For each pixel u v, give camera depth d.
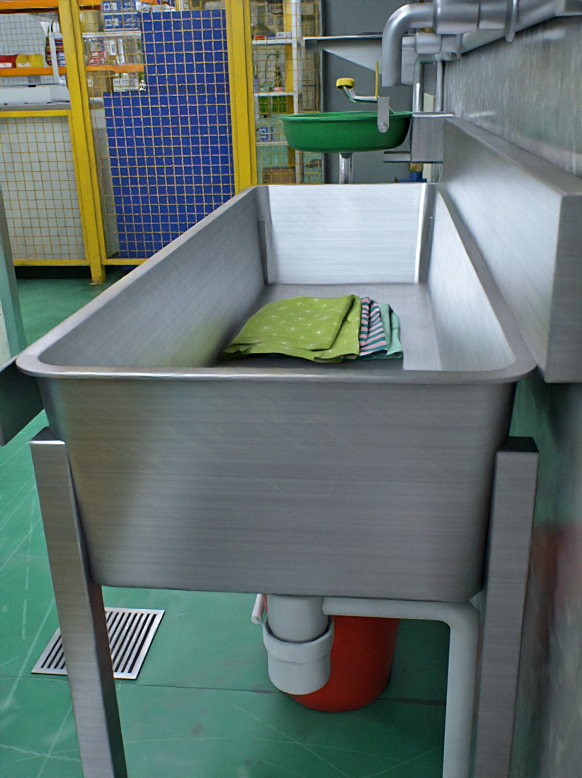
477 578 0.613
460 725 0.813
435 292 1.327
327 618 0.798
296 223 1.580
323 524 0.599
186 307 1.014
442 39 1.186
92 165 4.191
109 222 4.698
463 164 1.106
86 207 4.263
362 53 2.100
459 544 0.593
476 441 0.555
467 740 0.821
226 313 1.247
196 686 1.416
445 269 1.166
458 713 0.809
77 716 0.696
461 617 0.766
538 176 0.560
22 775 1.242
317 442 0.570
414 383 0.541
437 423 0.552
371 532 0.597
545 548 0.654
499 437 0.560
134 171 4.242
